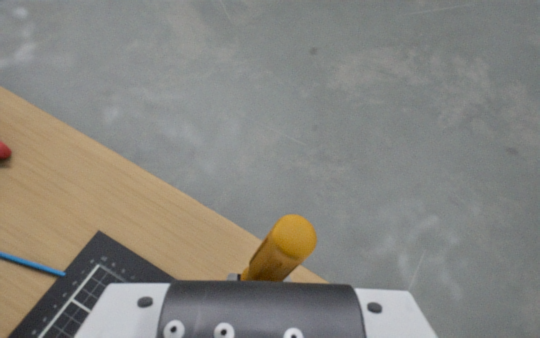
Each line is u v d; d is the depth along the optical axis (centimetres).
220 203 133.6
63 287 39.8
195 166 138.2
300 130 145.4
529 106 153.0
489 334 122.7
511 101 153.6
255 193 135.5
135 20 160.4
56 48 153.6
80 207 43.1
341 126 146.7
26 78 148.2
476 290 127.1
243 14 164.2
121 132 141.9
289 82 153.0
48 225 42.3
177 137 142.1
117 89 148.3
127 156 138.6
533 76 158.1
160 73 151.8
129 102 146.5
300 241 20.3
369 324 18.4
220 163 139.1
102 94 147.3
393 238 131.8
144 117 144.5
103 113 144.4
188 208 43.5
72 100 145.8
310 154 141.9
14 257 40.7
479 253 131.4
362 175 139.7
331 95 151.6
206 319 15.1
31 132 46.1
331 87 152.9
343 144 144.0
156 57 154.4
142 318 18.2
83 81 148.9
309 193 136.3
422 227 133.7
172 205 43.6
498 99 153.7
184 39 158.2
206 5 165.0
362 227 132.7
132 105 146.1
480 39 164.0
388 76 155.9
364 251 129.8
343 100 151.0
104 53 153.9
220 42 158.5
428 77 156.4
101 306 19.0
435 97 153.1
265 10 165.5
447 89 154.6
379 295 20.4
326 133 145.4
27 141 45.7
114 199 43.6
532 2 171.7
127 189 44.1
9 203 43.0
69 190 43.8
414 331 18.1
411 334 17.9
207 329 14.9
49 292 39.6
